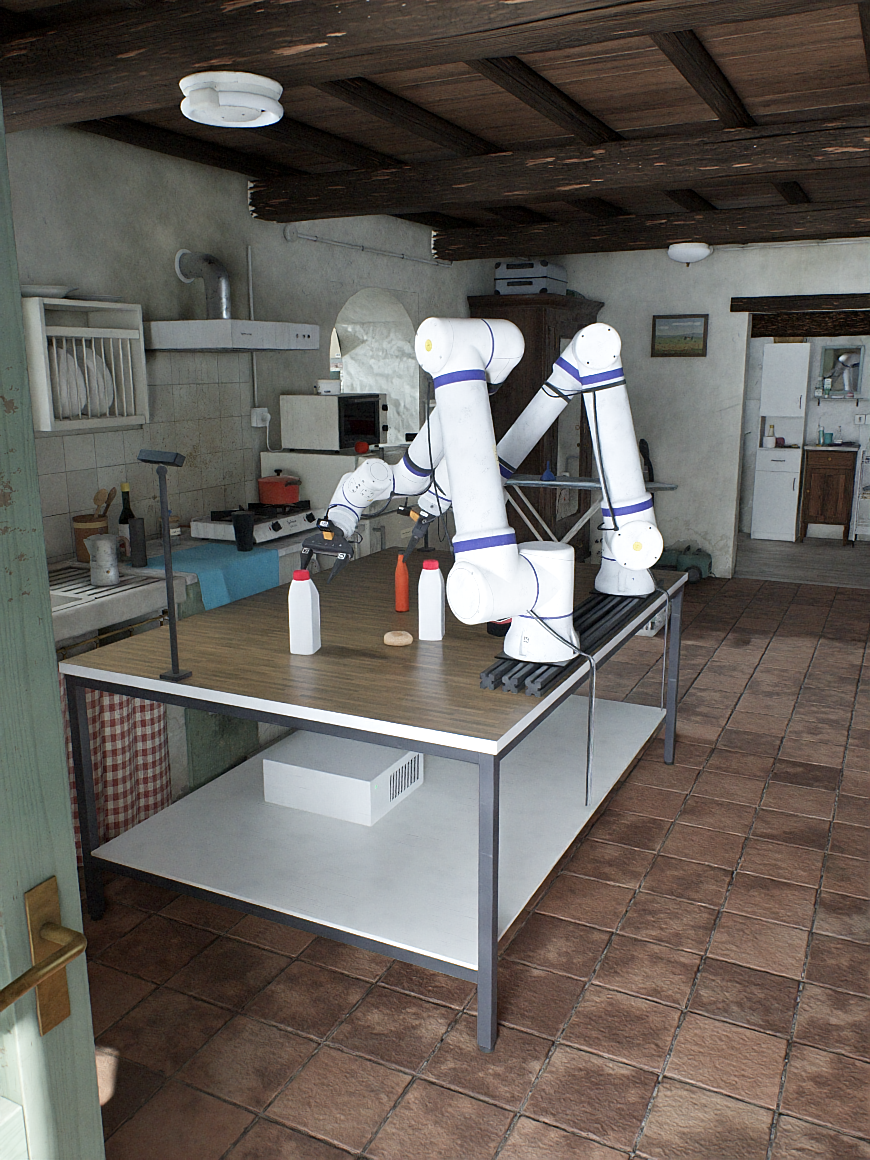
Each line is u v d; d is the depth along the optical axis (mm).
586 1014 2382
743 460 9012
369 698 2323
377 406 4618
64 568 3420
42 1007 957
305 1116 2063
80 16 2464
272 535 3864
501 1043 2281
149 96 2371
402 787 3042
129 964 2591
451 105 3322
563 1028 2337
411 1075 2185
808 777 3736
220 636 2862
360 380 6122
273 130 3406
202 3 2113
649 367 7145
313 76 2201
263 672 2524
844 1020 2355
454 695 2341
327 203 4127
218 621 3030
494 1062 2219
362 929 2355
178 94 2358
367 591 3421
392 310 5733
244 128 3325
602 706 3878
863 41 2516
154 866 2657
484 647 2737
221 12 2096
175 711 3329
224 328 3595
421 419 6011
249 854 2719
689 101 3300
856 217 4859
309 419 4404
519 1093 2125
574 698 3972
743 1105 2087
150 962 2599
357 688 2396
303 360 4800
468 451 2325
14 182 3203
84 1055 1022
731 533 7126
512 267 6349
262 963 2592
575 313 6731
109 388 3356
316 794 2948
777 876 3017
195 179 3980
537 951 2638
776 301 6649
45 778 938
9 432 862
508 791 3111
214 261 3886
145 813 3234
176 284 3941
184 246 3961
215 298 3893
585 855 3152
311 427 4408
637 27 1871
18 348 862
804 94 3222
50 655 928
